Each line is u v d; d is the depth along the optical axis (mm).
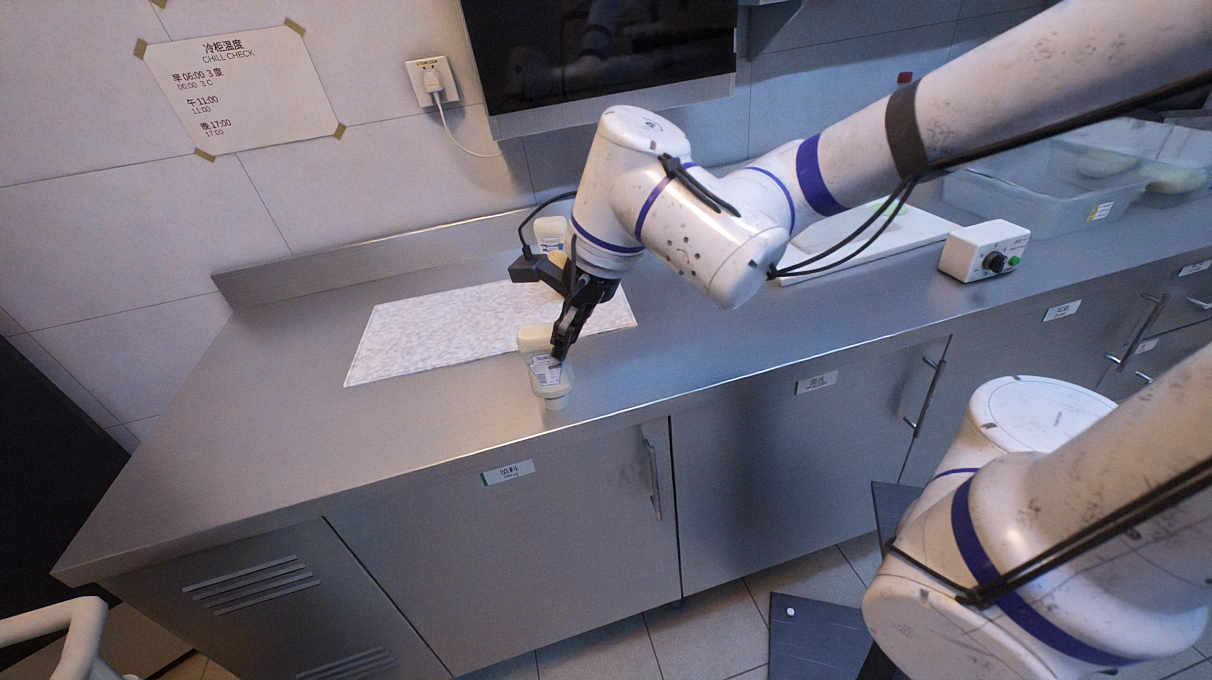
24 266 1050
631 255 568
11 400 948
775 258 483
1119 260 943
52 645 1154
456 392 852
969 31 1332
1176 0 285
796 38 1220
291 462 761
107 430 1300
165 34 910
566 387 760
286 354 1013
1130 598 323
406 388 877
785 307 944
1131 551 306
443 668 1093
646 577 1112
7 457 976
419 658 1043
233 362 1012
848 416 976
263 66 972
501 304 1069
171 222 1078
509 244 1292
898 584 441
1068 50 325
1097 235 1025
